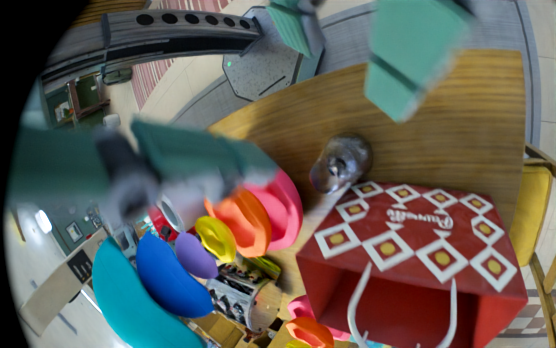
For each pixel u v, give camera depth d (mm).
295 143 367
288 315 890
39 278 1144
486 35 475
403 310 295
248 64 770
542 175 367
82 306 2321
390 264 185
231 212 394
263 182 88
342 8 660
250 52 728
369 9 621
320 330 514
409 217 241
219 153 53
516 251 515
